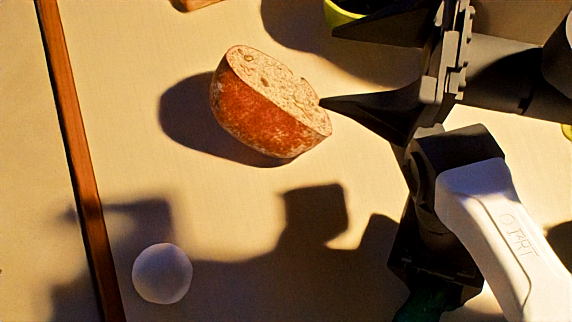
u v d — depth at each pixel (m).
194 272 0.990
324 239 1.009
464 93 0.625
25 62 1.075
